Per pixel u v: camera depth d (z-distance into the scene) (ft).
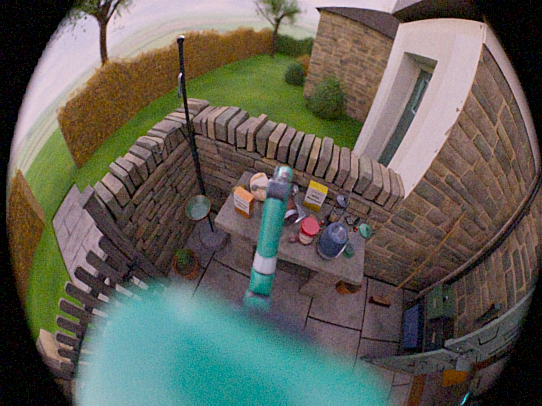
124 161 2.580
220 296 4.795
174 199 4.367
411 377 3.248
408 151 3.353
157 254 4.081
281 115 11.243
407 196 3.082
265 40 26.137
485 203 1.869
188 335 0.189
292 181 4.099
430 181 2.562
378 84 10.570
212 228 5.481
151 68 9.505
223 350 0.189
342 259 3.249
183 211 4.953
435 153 2.245
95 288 1.721
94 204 1.654
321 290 4.471
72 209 4.766
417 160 2.898
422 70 3.516
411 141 3.248
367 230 2.756
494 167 1.297
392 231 3.935
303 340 0.424
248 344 0.206
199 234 5.555
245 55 22.452
